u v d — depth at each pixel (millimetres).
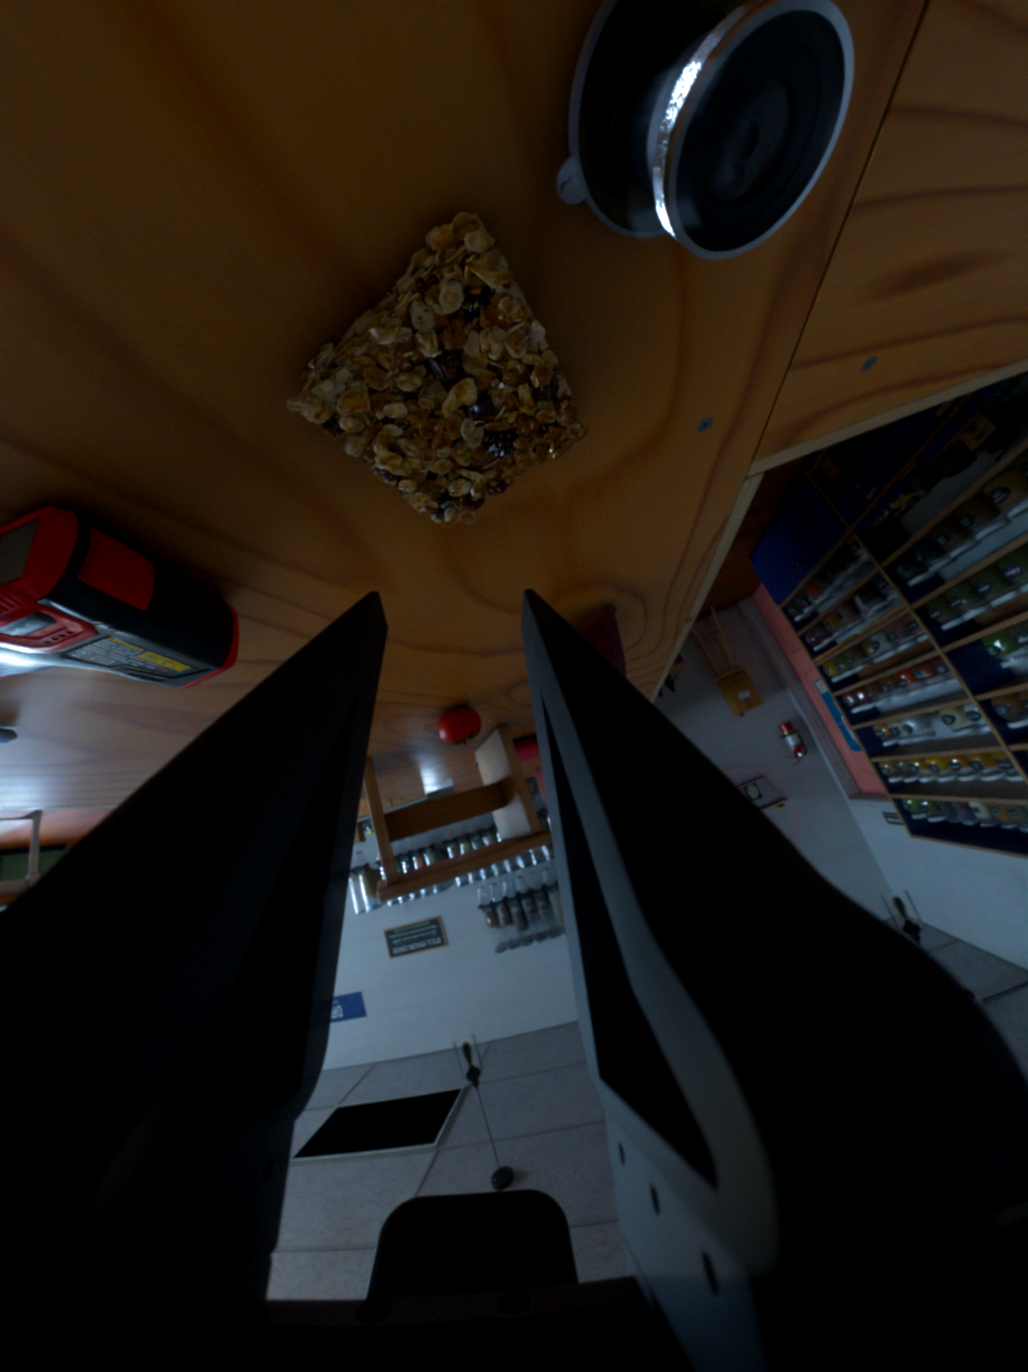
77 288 85
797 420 223
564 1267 70
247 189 81
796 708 3517
